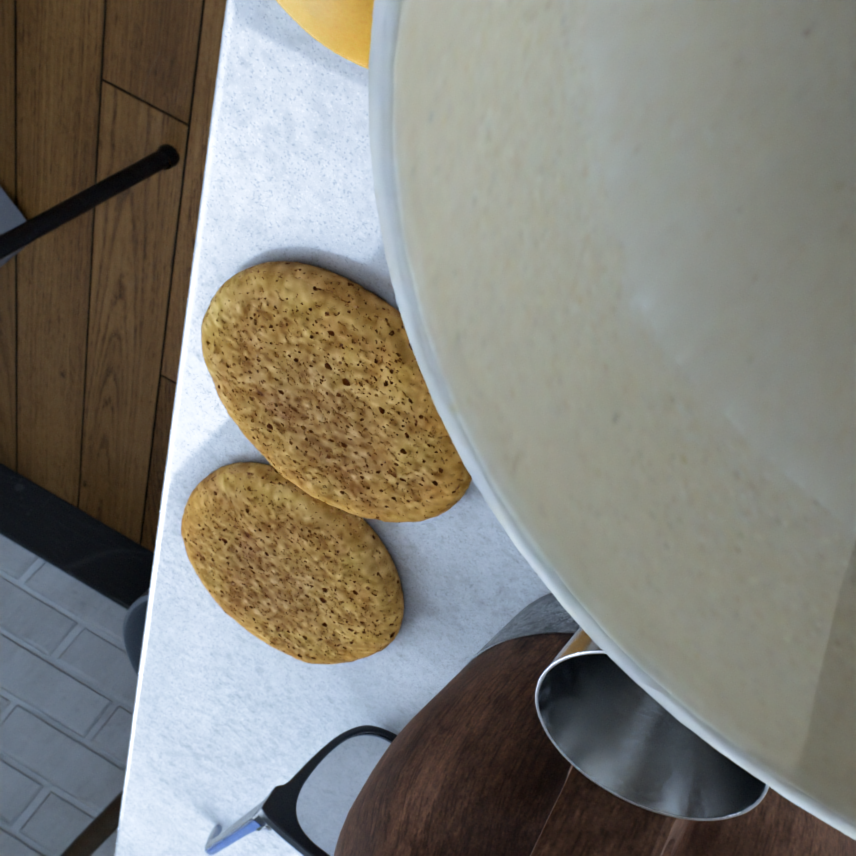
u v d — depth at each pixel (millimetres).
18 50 1490
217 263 343
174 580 452
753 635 184
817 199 204
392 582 387
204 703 497
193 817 566
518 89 159
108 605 1968
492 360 164
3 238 1312
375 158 140
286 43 289
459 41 144
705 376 193
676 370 190
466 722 313
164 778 555
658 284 188
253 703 480
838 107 203
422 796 302
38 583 1965
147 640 487
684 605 181
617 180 180
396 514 361
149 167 1448
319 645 418
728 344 196
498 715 309
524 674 321
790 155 201
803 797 175
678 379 190
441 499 348
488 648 352
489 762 298
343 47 207
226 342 346
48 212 1355
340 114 295
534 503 169
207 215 334
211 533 405
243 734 499
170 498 421
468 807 292
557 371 175
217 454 395
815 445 200
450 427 160
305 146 305
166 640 480
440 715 323
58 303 1747
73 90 1490
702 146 190
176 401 389
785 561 191
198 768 534
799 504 196
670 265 190
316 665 444
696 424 191
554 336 174
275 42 291
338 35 204
